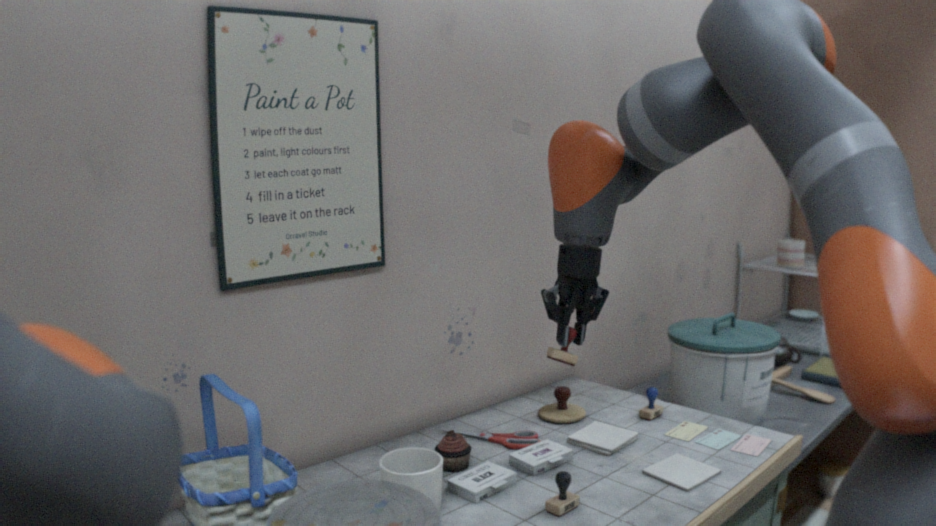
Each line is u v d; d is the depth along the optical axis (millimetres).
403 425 1323
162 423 416
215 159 992
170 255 972
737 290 2252
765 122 718
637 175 1111
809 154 678
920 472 604
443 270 1342
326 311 1173
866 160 633
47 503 371
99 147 877
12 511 372
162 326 977
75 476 334
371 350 1249
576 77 1540
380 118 1196
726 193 2113
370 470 1171
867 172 628
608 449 1202
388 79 1195
